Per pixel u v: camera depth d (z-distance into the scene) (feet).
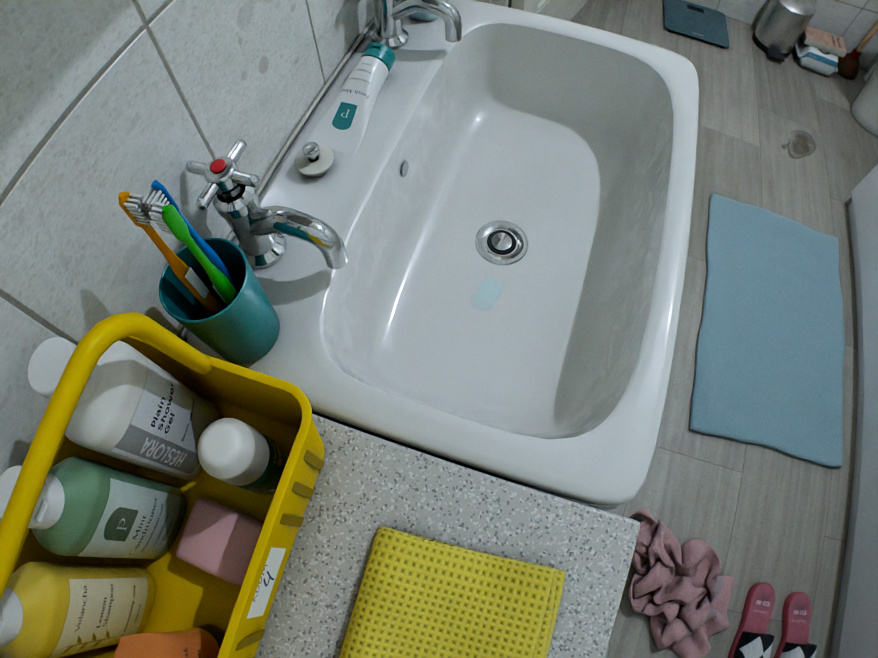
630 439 1.349
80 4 0.777
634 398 1.394
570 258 2.084
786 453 3.948
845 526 3.690
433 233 2.131
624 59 2.004
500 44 2.145
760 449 4.004
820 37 5.698
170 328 1.454
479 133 2.340
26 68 0.728
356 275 1.748
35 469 0.640
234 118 1.422
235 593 1.197
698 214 4.939
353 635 1.121
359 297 1.813
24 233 0.854
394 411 1.392
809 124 5.533
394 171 1.825
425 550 1.217
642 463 1.322
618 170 2.222
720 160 5.233
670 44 6.050
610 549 1.239
